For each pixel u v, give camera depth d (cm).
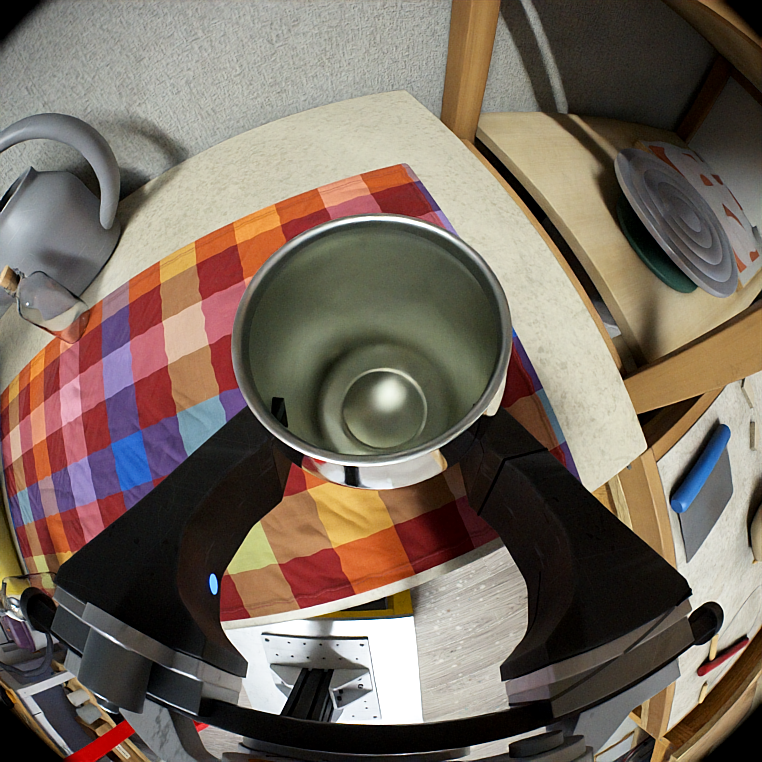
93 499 15.9
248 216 21.4
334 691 35.6
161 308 19.6
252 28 15.0
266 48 17.8
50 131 8.2
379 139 23.5
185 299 19.7
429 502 16.1
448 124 31.3
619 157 22.7
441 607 85.3
